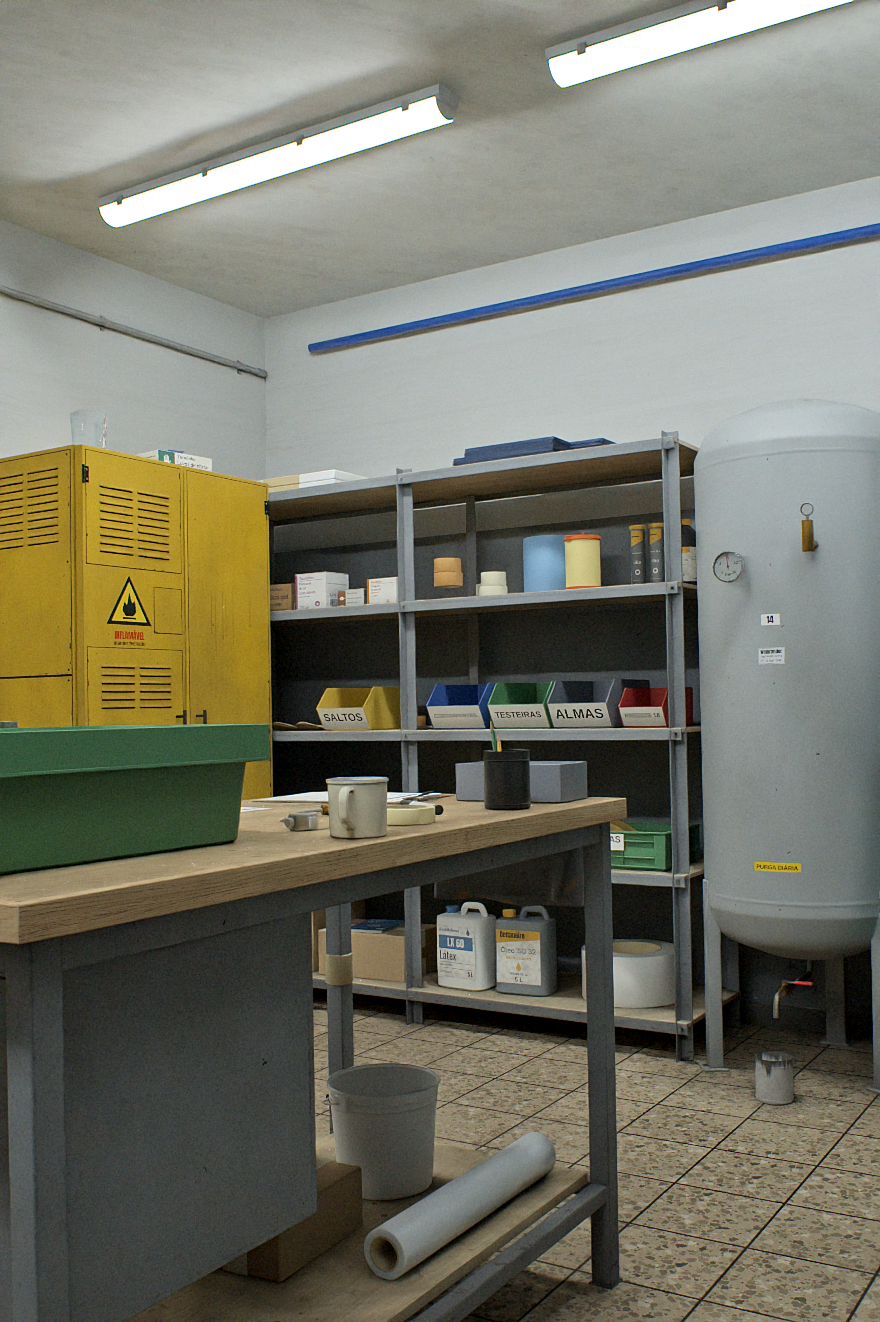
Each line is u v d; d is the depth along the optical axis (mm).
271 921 1569
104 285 4558
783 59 3225
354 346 5067
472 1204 2037
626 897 4398
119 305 4618
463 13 2986
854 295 4001
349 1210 2046
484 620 4723
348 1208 2044
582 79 3154
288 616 4542
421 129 3417
